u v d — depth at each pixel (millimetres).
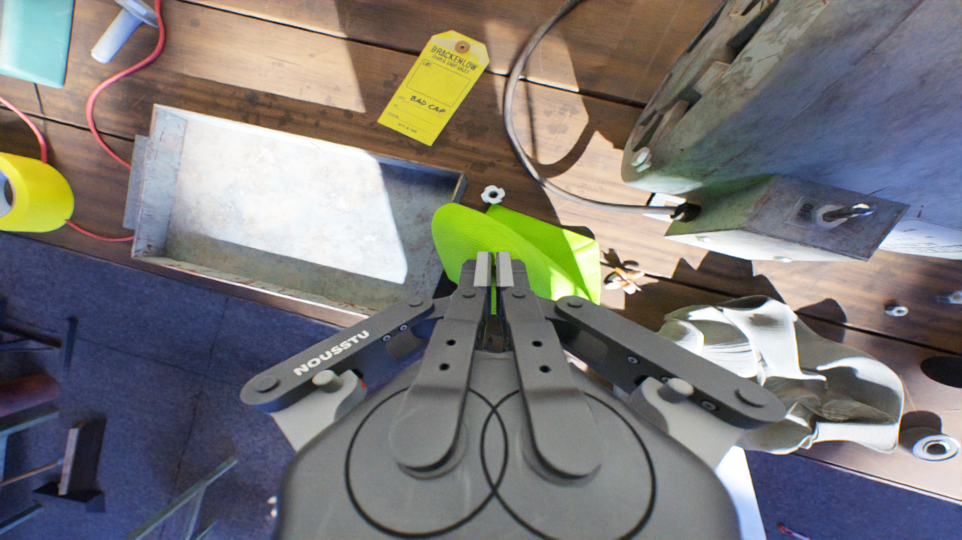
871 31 88
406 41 246
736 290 257
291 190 275
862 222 132
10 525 1565
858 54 92
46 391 1460
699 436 58
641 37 229
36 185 278
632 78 235
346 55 252
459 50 242
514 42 238
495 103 248
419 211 267
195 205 287
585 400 53
